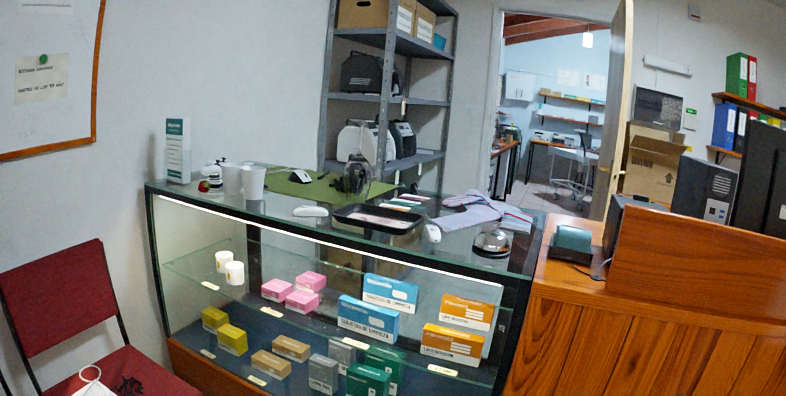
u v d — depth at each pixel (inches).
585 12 96.20
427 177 127.23
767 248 20.66
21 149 28.41
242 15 56.94
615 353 27.58
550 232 40.55
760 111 78.16
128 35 39.12
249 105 64.20
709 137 89.09
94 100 36.66
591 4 95.23
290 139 76.85
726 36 78.93
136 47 40.90
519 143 240.48
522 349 30.75
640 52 92.87
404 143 105.05
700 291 23.83
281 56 68.63
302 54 74.11
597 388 28.70
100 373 35.44
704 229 23.03
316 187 50.20
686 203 30.66
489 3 107.14
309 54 76.15
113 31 36.79
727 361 23.30
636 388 27.24
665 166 81.41
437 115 121.57
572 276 29.70
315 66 78.97
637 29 91.45
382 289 46.74
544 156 285.95
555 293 27.99
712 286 23.32
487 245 32.29
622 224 25.75
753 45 74.99
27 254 31.07
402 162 94.63
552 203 223.21
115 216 43.60
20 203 29.65
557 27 231.71
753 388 22.17
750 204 25.77
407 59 119.52
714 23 79.73
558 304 28.83
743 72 71.58
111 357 39.04
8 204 28.03
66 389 30.83
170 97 48.59
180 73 49.11
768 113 75.57
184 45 48.28
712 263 23.10
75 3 29.85
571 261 31.89
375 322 39.96
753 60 69.08
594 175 273.45
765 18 69.98
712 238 22.83
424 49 103.42
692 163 30.03
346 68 81.15
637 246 25.53
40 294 30.63
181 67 48.97
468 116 117.90
